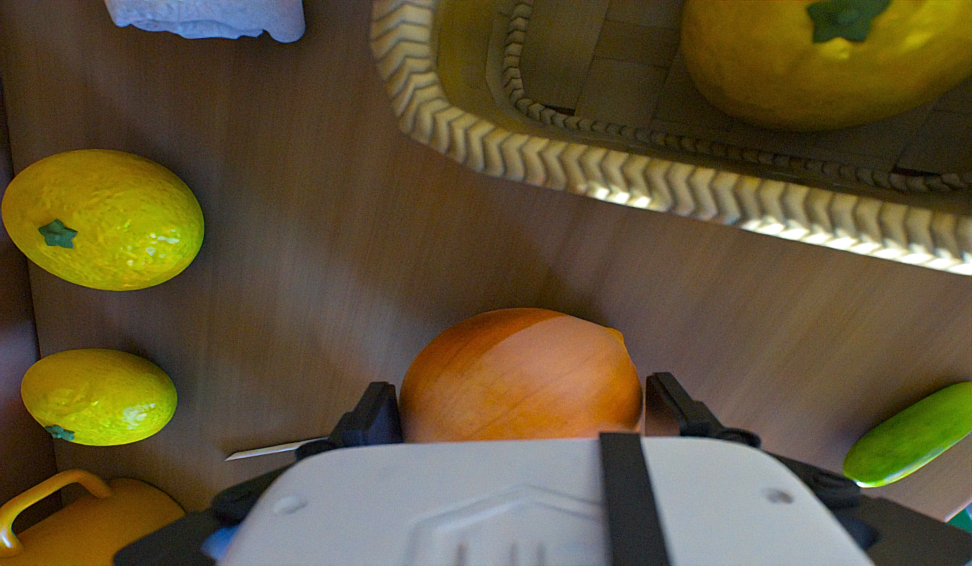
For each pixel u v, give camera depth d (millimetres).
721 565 80
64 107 245
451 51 146
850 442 211
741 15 120
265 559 88
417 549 86
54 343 325
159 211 216
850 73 118
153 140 240
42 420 264
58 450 379
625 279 207
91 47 227
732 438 142
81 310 305
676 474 104
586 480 103
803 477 129
